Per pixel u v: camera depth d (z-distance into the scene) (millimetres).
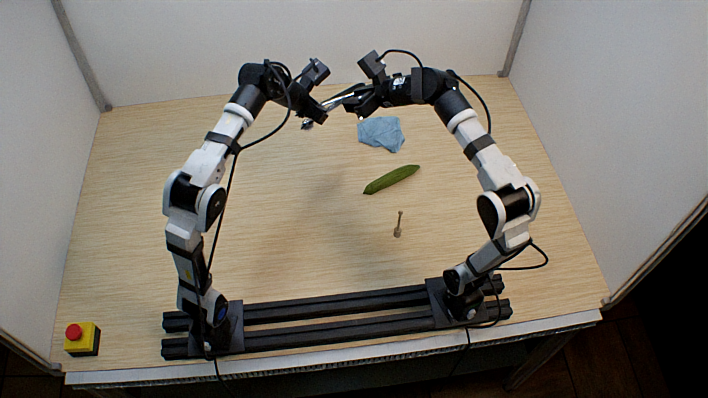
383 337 1128
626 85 1051
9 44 991
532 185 786
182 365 1078
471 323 1141
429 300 1142
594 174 1233
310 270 1231
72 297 1162
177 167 1421
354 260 1250
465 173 1429
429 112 1578
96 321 1127
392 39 1530
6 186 967
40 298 1066
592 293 1202
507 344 1753
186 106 1577
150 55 1436
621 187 1120
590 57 1180
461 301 1049
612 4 1050
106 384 1056
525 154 1480
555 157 1433
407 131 1524
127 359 1076
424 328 1128
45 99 1172
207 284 905
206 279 891
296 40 1483
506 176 779
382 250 1269
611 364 1935
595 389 1873
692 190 877
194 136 1496
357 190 1383
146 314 1145
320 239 1285
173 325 1090
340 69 1601
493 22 1520
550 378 1905
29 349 953
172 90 1562
